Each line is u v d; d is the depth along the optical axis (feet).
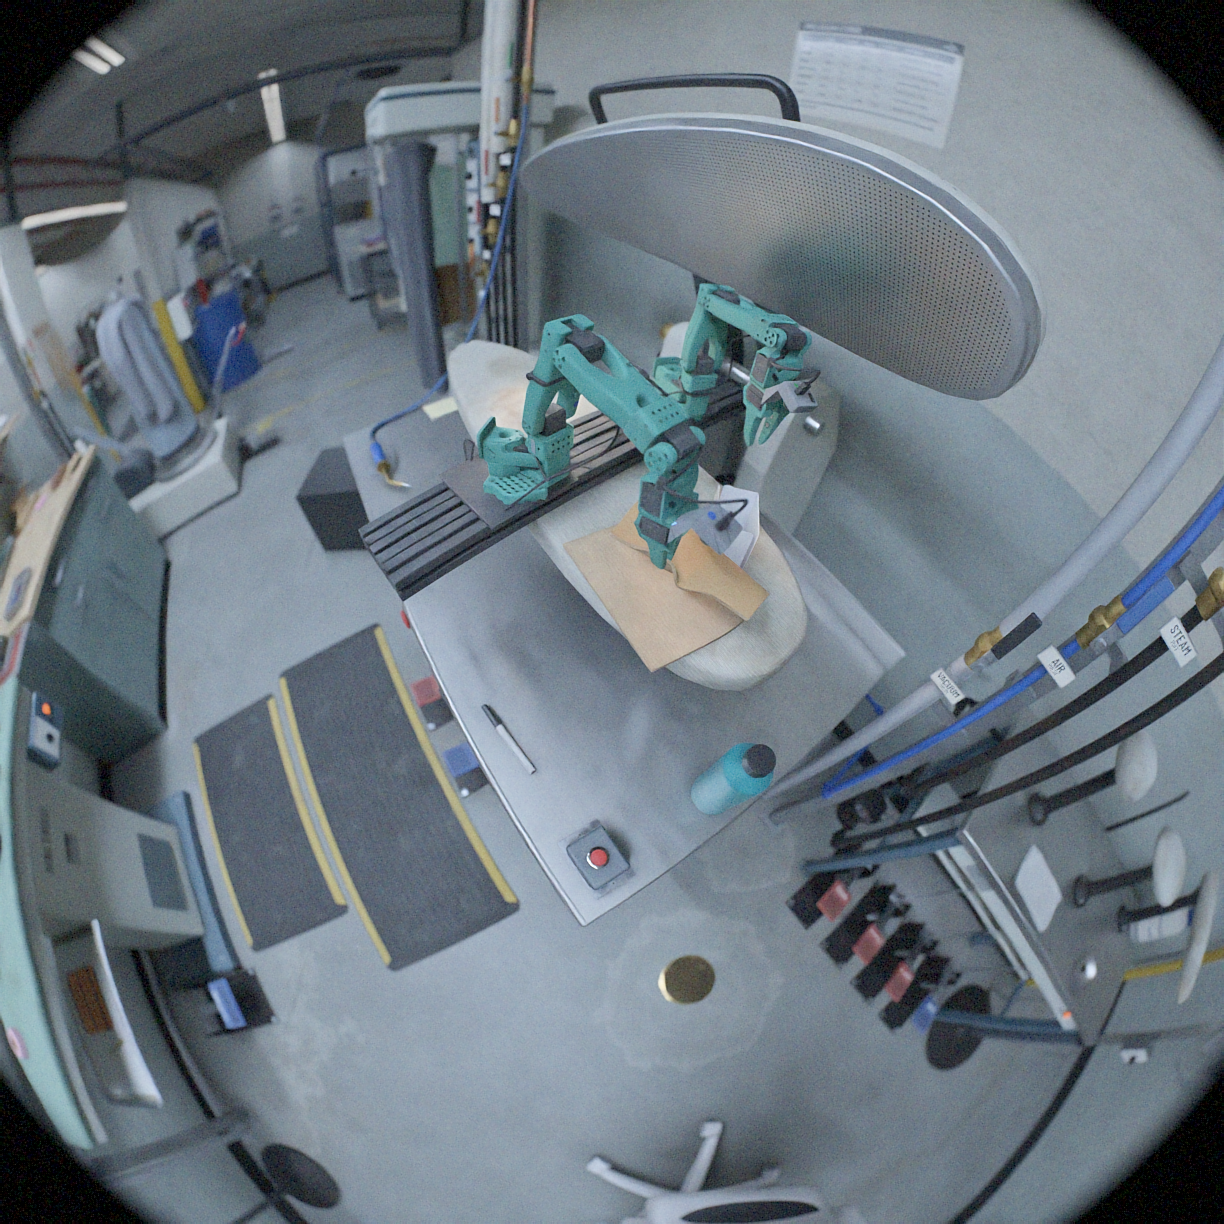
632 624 1.714
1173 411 0.858
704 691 2.389
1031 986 2.495
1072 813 1.896
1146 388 0.981
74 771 2.537
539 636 2.504
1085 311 1.126
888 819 4.318
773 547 2.056
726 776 1.601
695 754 2.180
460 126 2.756
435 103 2.346
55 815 1.339
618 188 1.730
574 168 1.765
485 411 2.544
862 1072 2.470
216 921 2.719
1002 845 1.837
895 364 1.416
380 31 3.464
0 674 1.192
